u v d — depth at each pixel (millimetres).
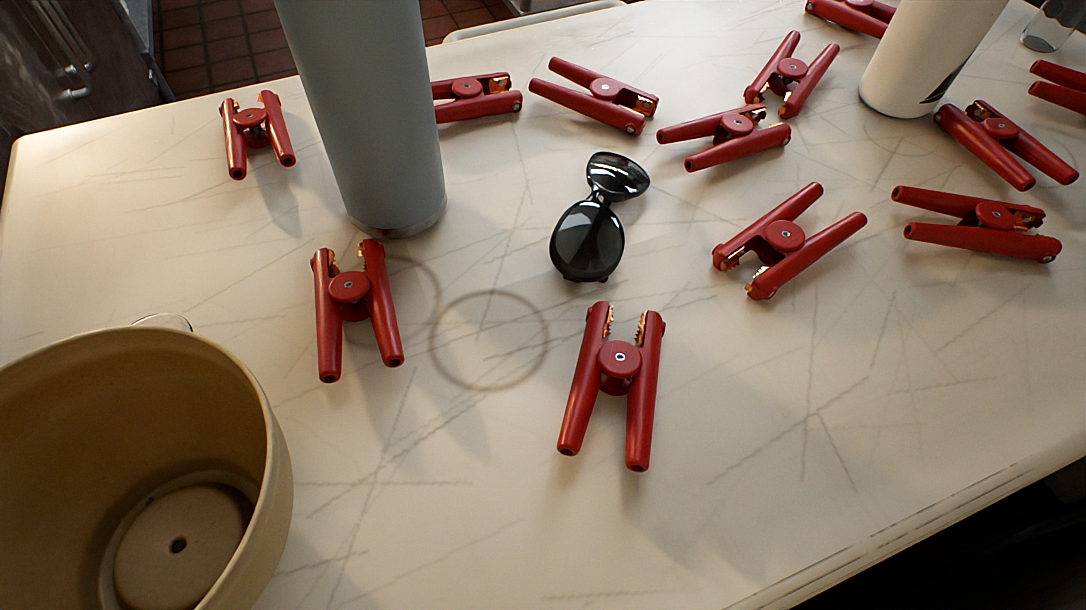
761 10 646
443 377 375
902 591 961
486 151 505
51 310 406
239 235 448
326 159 499
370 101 336
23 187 479
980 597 623
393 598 300
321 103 342
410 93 347
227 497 314
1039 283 420
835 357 384
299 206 466
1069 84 539
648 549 314
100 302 410
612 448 347
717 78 569
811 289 417
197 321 401
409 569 308
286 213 461
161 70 2084
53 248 440
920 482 335
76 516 298
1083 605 414
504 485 334
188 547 298
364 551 313
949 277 423
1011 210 449
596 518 323
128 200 470
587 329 376
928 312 405
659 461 342
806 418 358
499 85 547
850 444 348
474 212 462
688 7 649
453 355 385
